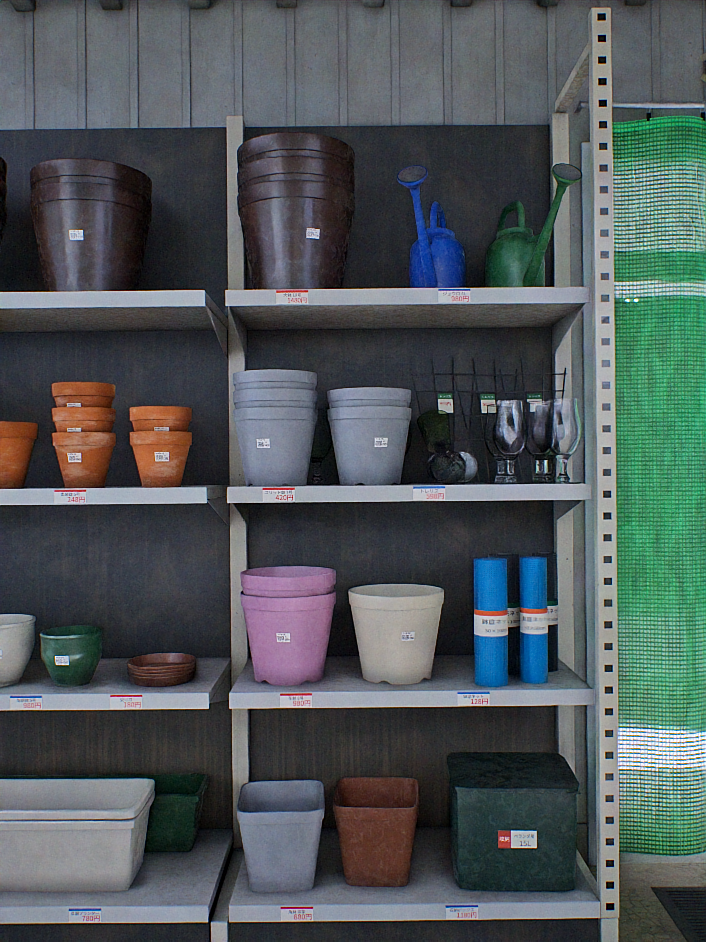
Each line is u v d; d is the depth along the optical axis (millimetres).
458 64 2489
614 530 1993
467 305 2093
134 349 2421
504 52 2489
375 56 2489
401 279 2423
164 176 2422
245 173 2122
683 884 2358
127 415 2421
